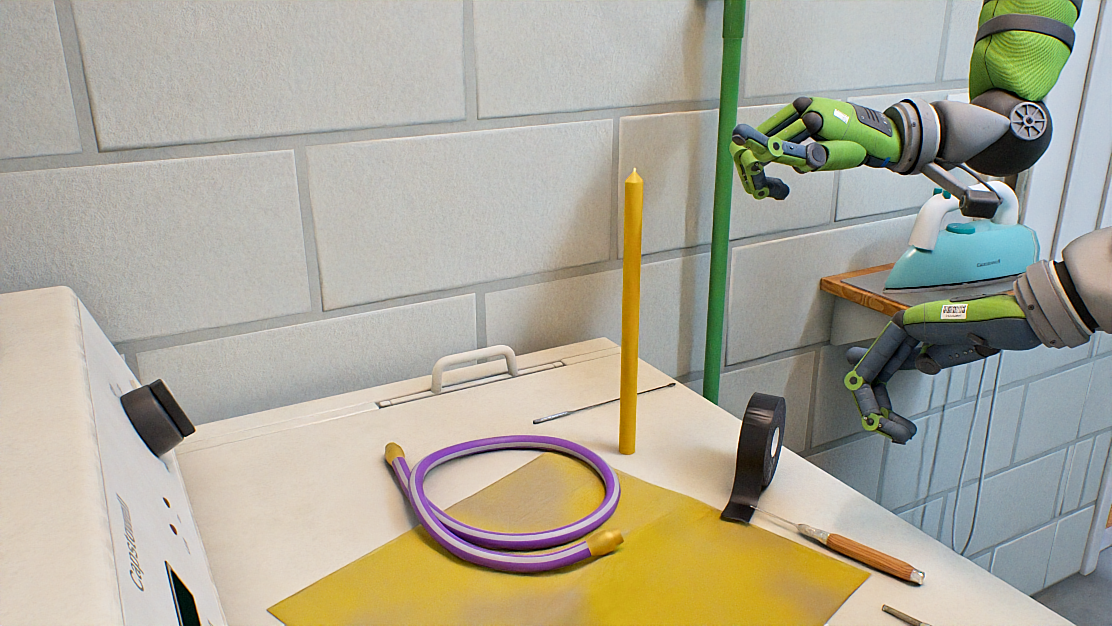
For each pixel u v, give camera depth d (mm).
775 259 1338
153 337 932
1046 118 751
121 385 779
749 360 1380
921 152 749
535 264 1134
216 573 708
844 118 725
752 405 803
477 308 1114
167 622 475
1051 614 658
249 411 1008
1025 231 1372
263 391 1009
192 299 939
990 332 646
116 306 905
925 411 1652
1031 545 2009
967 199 721
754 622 650
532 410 977
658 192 1193
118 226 883
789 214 1324
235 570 712
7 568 431
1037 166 1457
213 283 945
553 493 815
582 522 747
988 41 776
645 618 654
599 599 658
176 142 884
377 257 1026
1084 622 2001
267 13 888
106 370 751
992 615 657
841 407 1524
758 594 680
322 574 706
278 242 965
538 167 1093
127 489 568
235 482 838
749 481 796
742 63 1198
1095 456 2029
